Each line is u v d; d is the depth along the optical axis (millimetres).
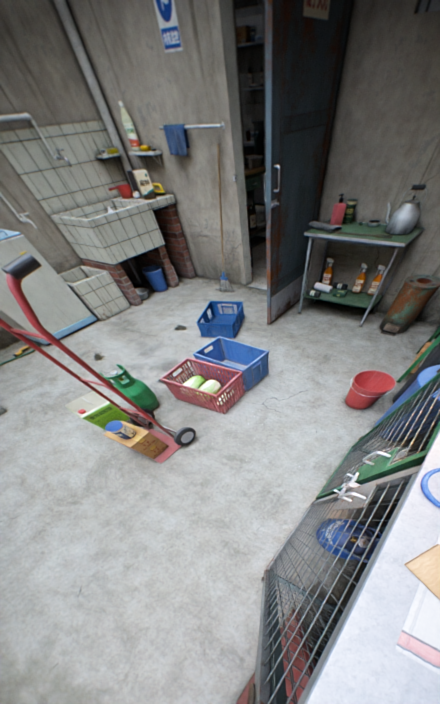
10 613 1056
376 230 1635
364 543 782
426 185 1460
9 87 1491
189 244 2573
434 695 211
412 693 213
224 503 1295
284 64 988
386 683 217
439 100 1194
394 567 268
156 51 1463
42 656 968
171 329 2287
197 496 1325
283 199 1438
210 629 993
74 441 1579
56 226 2019
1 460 1519
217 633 985
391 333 2077
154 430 1591
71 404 1321
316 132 1344
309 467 1395
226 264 2590
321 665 240
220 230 2284
